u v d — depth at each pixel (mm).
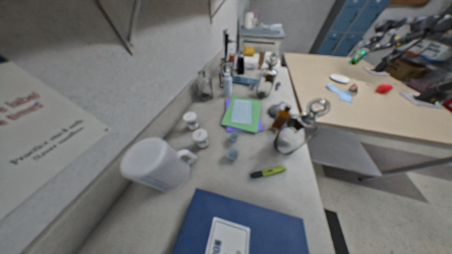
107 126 265
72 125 210
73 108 208
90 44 217
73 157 220
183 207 299
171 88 459
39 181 187
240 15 1410
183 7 436
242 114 517
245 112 526
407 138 597
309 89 895
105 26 232
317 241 258
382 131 607
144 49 320
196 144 431
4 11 140
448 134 595
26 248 187
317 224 278
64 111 198
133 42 283
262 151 412
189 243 232
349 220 918
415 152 1336
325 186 1086
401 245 825
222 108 577
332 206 980
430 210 964
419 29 675
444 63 1788
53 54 180
